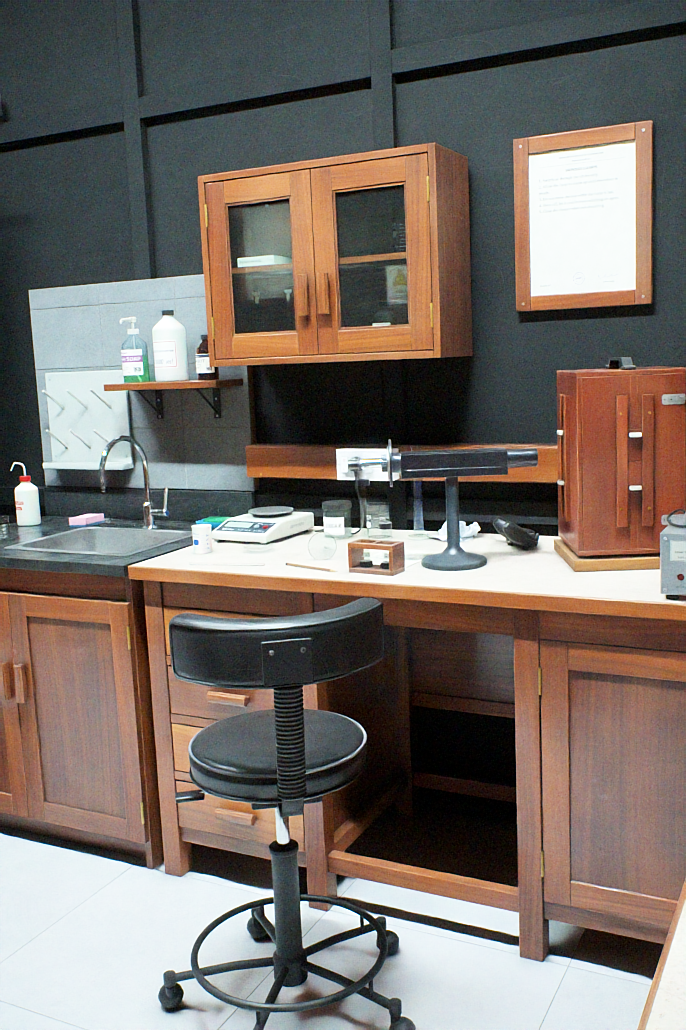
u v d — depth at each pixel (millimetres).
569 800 2180
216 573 2470
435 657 2904
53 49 3271
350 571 2391
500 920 2440
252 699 2513
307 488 3098
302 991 2201
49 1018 2147
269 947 2370
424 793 3069
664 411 2242
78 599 2701
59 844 2927
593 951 2299
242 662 1787
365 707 2763
